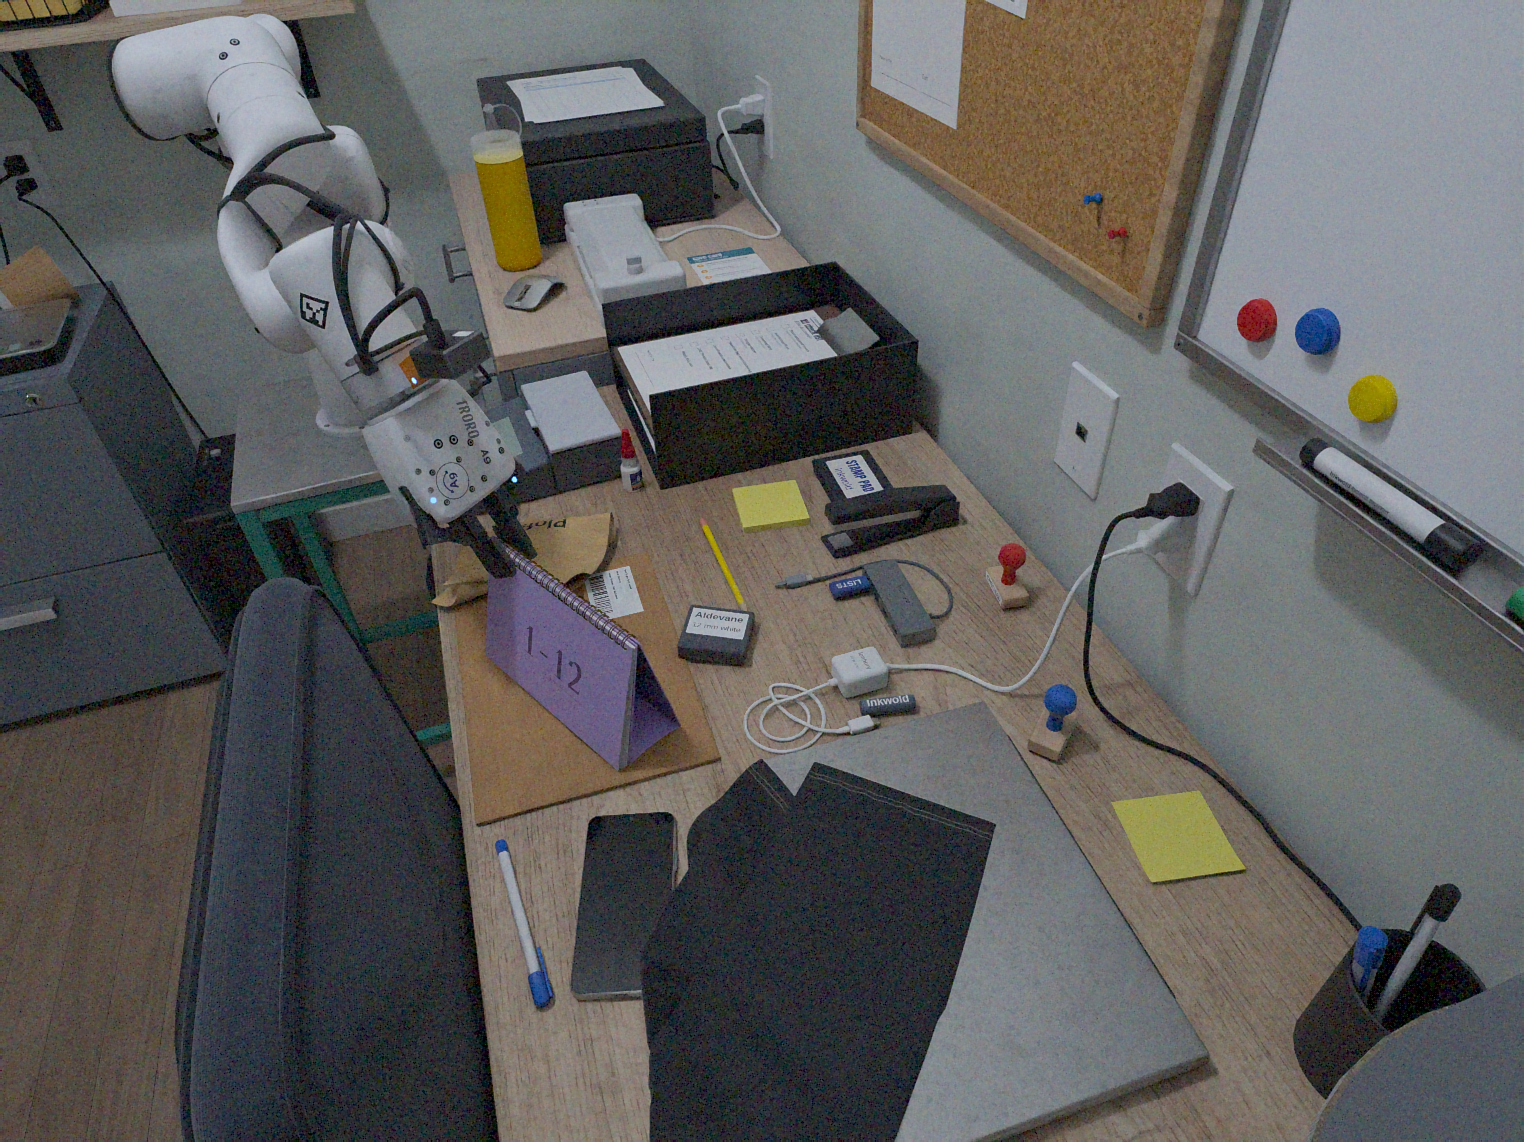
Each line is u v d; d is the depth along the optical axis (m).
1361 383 0.585
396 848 0.636
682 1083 0.613
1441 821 0.629
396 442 0.767
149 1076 1.351
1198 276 0.700
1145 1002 0.636
